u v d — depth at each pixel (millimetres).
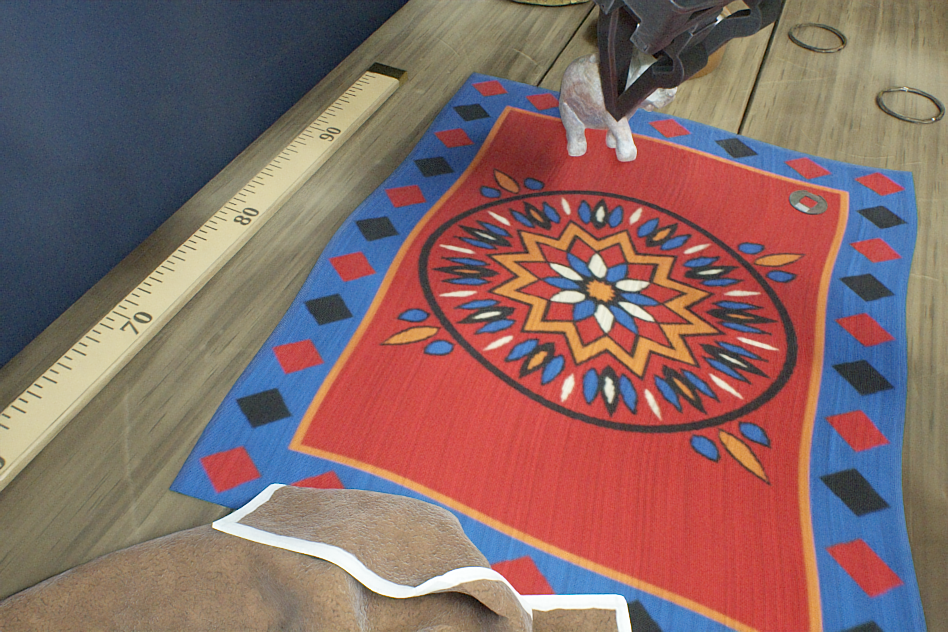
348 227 451
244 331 395
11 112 340
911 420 365
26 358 380
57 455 342
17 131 346
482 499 330
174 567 282
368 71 563
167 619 278
